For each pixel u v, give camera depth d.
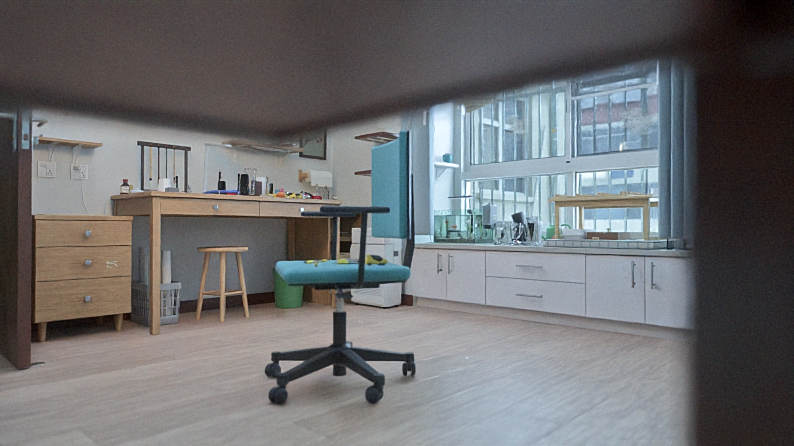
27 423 1.496
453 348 2.436
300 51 0.214
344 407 1.632
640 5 0.169
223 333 2.778
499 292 3.265
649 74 0.225
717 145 0.221
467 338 2.658
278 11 0.174
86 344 2.513
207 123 0.361
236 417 1.545
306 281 1.651
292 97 0.289
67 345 2.491
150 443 1.358
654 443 1.361
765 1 0.188
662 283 2.619
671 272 2.591
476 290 3.383
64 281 2.598
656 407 1.635
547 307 3.043
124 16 0.179
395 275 1.731
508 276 3.222
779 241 0.206
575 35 0.196
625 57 0.221
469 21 0.183
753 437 0.211
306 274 1.647
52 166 2.916
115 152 3.162
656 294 2.638
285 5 0.170
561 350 2.398
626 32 0.193
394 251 3.686
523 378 1.949
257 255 3.867
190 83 0.261
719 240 0.220
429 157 3.556
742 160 0.214
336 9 0.173
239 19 0.181
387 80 0.256
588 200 2.927
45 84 0.263
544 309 3.056
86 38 0.199
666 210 2.505
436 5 0.170
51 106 0.296
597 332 2.814
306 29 0.190
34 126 2.864
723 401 0.219
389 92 0.278
